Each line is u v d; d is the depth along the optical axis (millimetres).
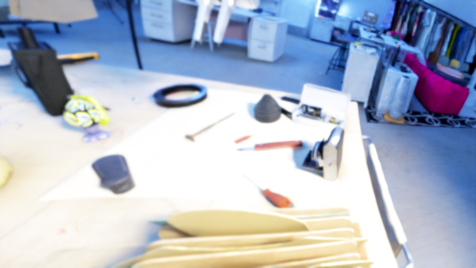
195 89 232
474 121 3645
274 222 113
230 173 183
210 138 195
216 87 298
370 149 617
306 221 171
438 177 1714
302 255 141
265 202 195
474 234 1209
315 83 2206
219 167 174
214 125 219
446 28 6440
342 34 4790
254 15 1565
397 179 1451
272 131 336
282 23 2015
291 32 3786
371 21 5155
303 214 185
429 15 5759
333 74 2776
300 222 136
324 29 4082
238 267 85
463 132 2964
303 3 3649
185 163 127
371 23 5201
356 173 392
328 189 307
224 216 72
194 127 179
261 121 327
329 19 4095
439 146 2271
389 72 2273
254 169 227
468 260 969
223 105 277
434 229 1130
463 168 2032
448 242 1064
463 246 1071
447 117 3266
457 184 1727
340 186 333
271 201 197
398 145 1916
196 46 1134
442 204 1400
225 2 123
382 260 232
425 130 2503
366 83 2164
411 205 1257
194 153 150
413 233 1029
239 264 85
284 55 2446
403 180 1473
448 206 1403
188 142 152
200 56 1077
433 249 968
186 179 115
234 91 340
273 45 1907
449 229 1178
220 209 66
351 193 332
